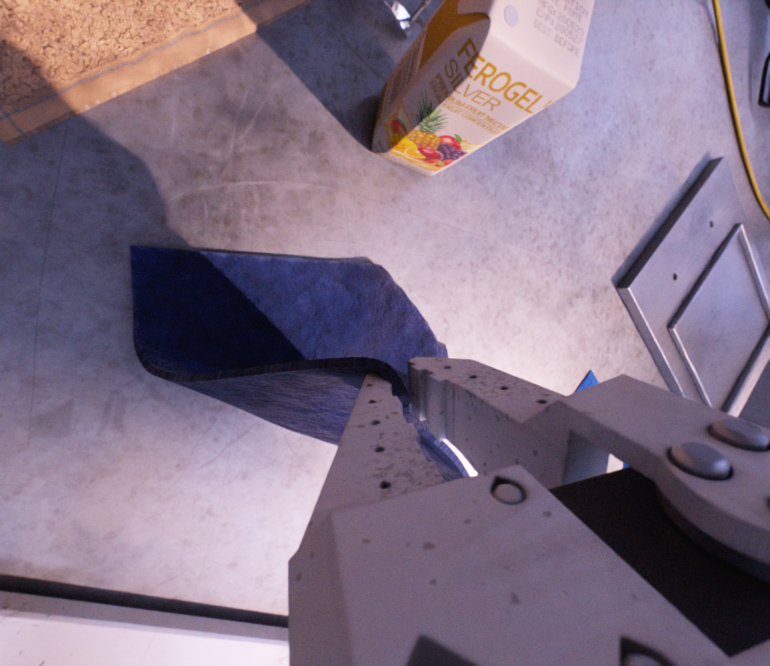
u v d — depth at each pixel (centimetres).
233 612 18.6
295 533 19.7
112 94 14.9
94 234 15.1
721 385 36.4
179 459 17.1
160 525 16.9
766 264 40.8
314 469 19.9
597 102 27.4
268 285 17.9
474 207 23.2
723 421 5.0
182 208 16.4
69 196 14.7
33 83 13.7
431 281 22.3
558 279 26.9
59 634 14.3
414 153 18.3
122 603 16.5
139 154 15.6
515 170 24.5
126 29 14.8
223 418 17.8
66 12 14.0
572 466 6.3
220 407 17.7
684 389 33.5
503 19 11.0
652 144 30.6
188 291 16.5
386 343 20.6
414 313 21.0
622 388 6.3
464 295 23.4
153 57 15.2
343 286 19.5
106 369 15.6
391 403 8.6
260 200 17.8
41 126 14.0
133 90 15.3
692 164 33.3
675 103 31.5
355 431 7.5
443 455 14.9
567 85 12.4
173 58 15.5
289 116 18.1
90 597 16.0
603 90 27.6
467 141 16.3
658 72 30.2
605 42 27.3
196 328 16.7
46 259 14.5
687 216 31.8
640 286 29.6
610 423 5.4
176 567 17.3
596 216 28.2
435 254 22.2
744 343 37.9
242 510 18.4
